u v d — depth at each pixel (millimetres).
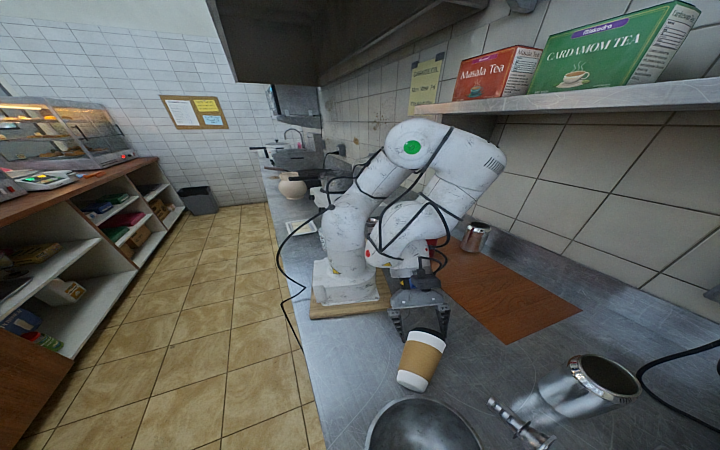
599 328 458
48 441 882
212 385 1067
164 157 2674
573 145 482
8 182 1203
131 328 1361
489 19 563
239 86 2524
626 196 432
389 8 831
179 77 2313
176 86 2345
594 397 270
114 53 2069
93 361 1174
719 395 347
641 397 344
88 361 1175
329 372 379
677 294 410
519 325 463
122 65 2130
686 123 349
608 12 386
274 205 1125
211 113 2573
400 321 407
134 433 904
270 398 1017
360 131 1415
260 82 1685
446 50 693
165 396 1025
